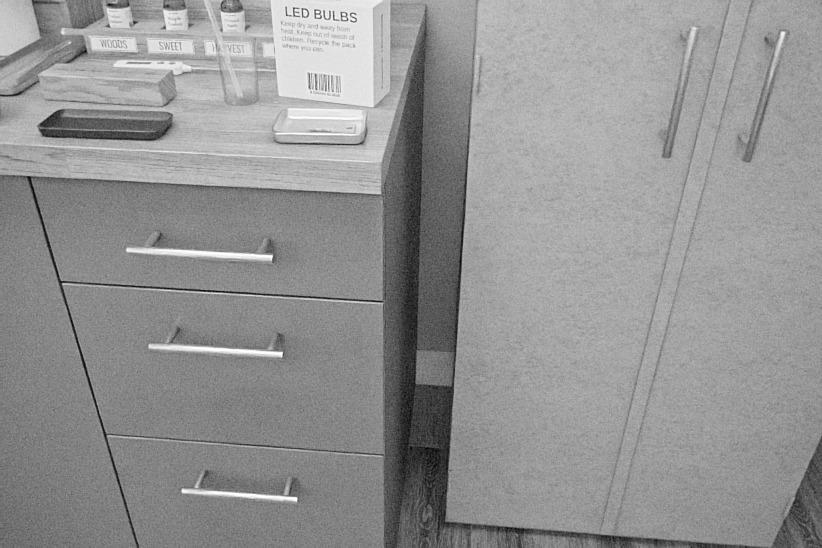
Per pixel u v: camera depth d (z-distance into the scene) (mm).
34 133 801
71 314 926
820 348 1136
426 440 1657
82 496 1122
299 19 850
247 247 847
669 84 935
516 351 1192
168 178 783
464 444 1317
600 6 891
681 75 887
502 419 1276
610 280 1102
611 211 1040
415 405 1752
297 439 1013
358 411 973
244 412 993
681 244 1055
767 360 1157
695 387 1199
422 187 1533
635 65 926
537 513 1400
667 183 1009
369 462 1025
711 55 911
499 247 1088
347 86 876
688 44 866
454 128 1456
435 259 1627
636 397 1217
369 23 828
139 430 1031
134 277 885
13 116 842
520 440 1299
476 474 1356
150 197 822
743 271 1074
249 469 1055
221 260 808
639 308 1125
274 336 905
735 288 1091
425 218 1573
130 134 783
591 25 904
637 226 1049
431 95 1424
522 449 1311
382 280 856
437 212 1562
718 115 948
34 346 961
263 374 952
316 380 950
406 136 1055
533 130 985
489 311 1153
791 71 913
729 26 888
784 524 1476
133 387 986
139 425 1025
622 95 948
